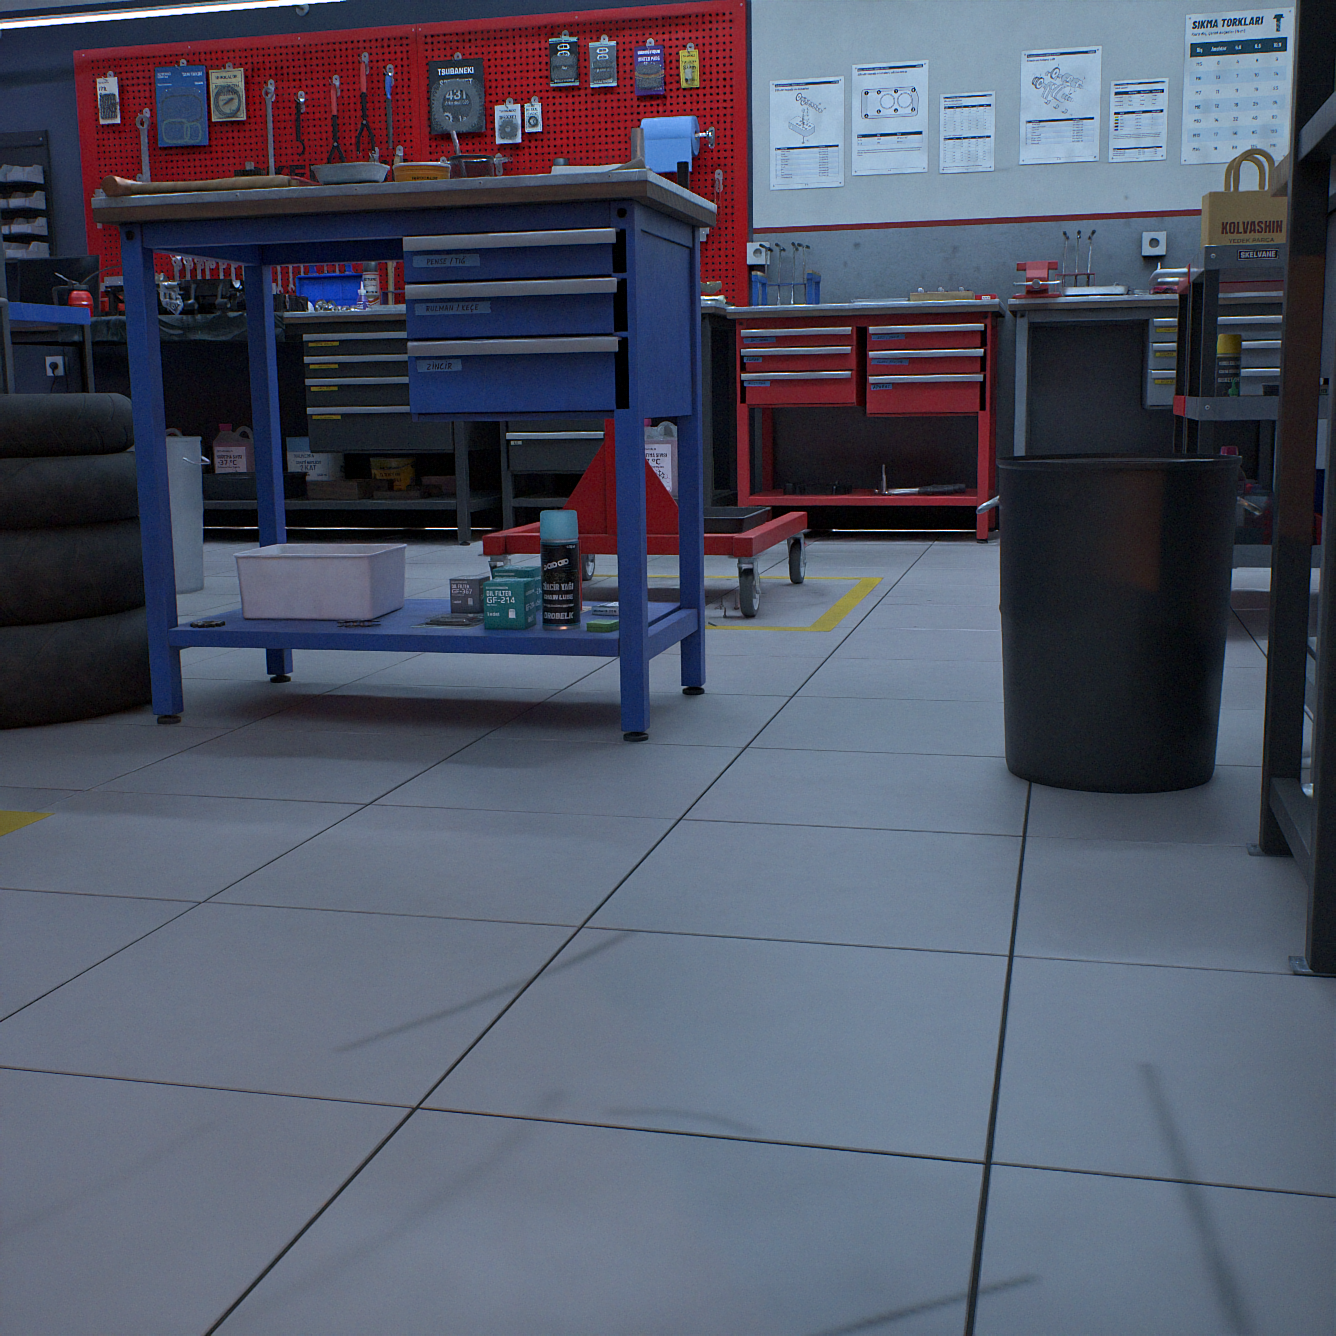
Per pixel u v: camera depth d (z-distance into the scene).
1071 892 1.808
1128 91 6.101
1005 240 6.299
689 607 3.011
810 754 2.523
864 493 6.269
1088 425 6.334
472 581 2.941
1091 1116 1.252
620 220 2.503
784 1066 1.354
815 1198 1.132
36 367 7.423
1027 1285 1.016
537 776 2.407
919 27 6.250
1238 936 1.654
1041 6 6.131
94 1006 1.516
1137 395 6.272
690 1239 1.079
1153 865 1.905
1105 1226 1.086
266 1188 1.159
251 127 6.944
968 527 6.511
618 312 2.527
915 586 4.673
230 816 2.204
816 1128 1.239
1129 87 6.098
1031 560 2.252
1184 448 4.053
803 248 6.364
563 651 2.640
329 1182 1.166
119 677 2.904
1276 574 1.879
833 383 5.990
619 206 2.500
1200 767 2.271
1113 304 5.680
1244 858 1.927
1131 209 6.169
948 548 5.788
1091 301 5.696
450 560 5.658
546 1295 1.015
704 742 2.623
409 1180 1.167
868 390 5.963
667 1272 1.039
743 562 4.027
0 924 1.760
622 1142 1.222
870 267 6.440
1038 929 1.686
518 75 6.626
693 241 2.900
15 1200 1.148
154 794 2.335
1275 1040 1.391
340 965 1.614
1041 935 1.668
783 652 3.520
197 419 7.267
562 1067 1.359
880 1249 1.063
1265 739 1.929
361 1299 1.013
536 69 6.604
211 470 7.005
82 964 1.630
